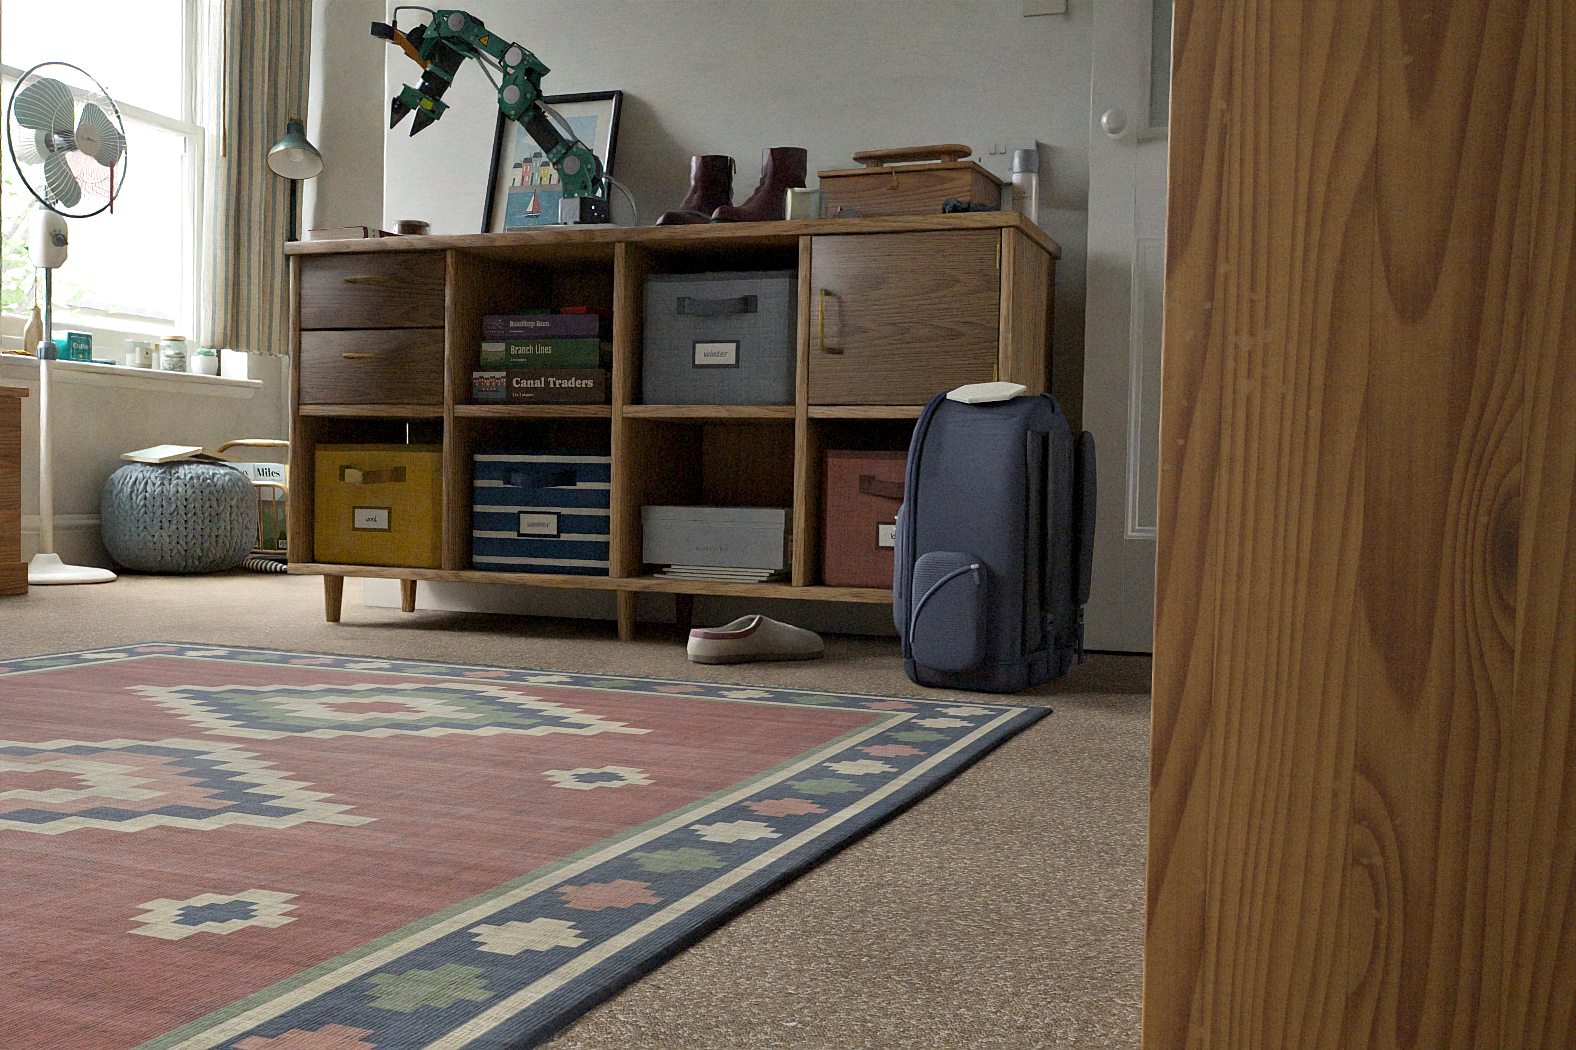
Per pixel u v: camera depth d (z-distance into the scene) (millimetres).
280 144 4845
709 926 1046
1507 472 711
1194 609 762
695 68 3239
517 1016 857
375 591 3533
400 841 1259
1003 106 3010
